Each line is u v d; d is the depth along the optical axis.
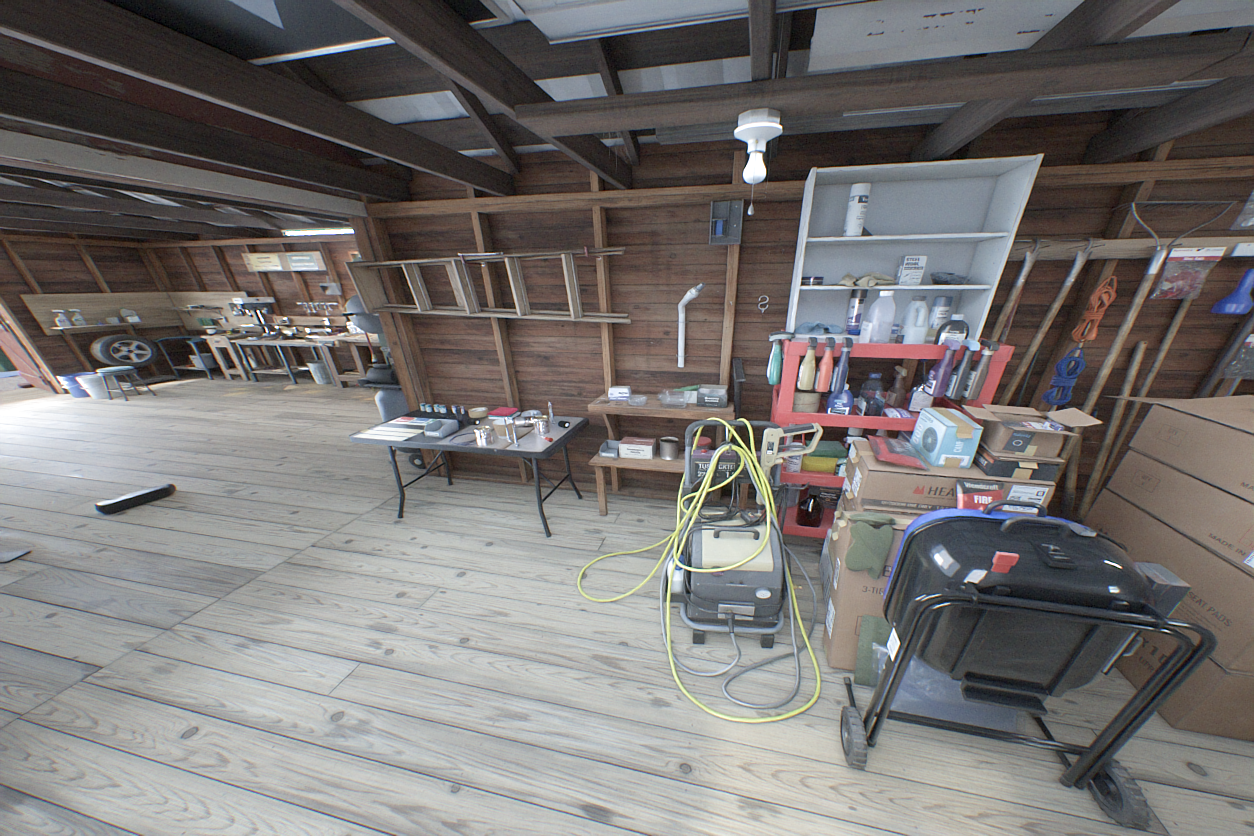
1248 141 1.540
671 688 1.481
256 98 1.050
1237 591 1.203
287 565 2.144
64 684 1.512
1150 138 1.362
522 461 2.871
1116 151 1.492
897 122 1.458
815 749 1.285
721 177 1.941
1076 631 0.986
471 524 2.496
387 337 2.639
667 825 1.107
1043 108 1.348
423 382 2.787
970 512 1.152
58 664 1.592
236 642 1.684
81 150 1.328
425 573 2.077
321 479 3.084
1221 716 1.275
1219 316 1.787
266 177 1.839
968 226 1.720
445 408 2.681
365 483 3.018
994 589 0.979
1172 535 1.400
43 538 2.388
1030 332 1.961
